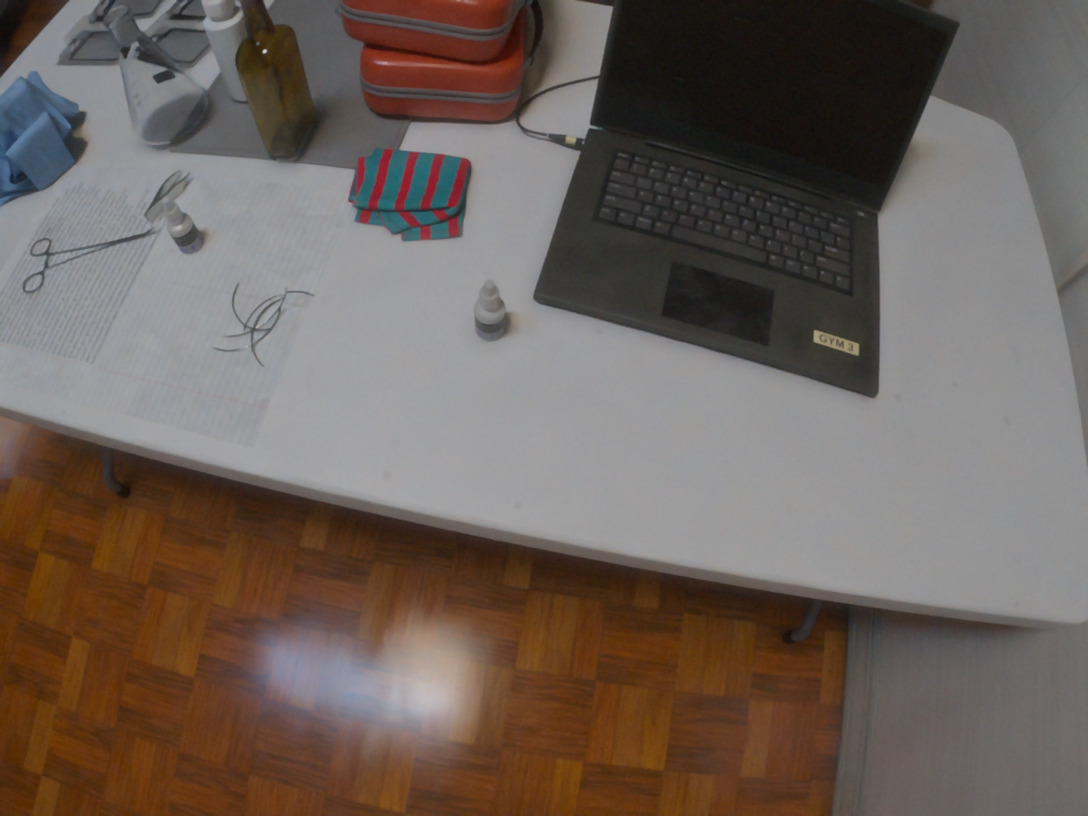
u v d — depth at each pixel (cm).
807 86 61.3
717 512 56.5
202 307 61.6
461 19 58.9
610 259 63.9
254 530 126.2
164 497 127.4
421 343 61.2
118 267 63.2
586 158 69.0
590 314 63.2
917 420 60.9
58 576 119.2
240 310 61.7
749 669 120.8
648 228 65.5
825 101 61.9
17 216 65.8
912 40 54.5
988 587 54.7
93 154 69.7
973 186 75.0
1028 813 63.2
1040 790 62.5
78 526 123.6
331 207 66.8
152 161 69.1
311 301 62.4
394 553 126.2
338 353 60.4
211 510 127.1
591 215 65.9
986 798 71.2
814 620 114.6
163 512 126.2
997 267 69.8
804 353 61.1
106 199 66.8
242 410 57.8
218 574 122.4
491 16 58.8
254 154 69.1
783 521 56.4
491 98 68.0
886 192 66.8
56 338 59.7
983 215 73.0
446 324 62.1
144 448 56.7
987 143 79.1
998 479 59.0
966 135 79.2
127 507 126.0
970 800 74.2
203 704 112.7
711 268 64.2
